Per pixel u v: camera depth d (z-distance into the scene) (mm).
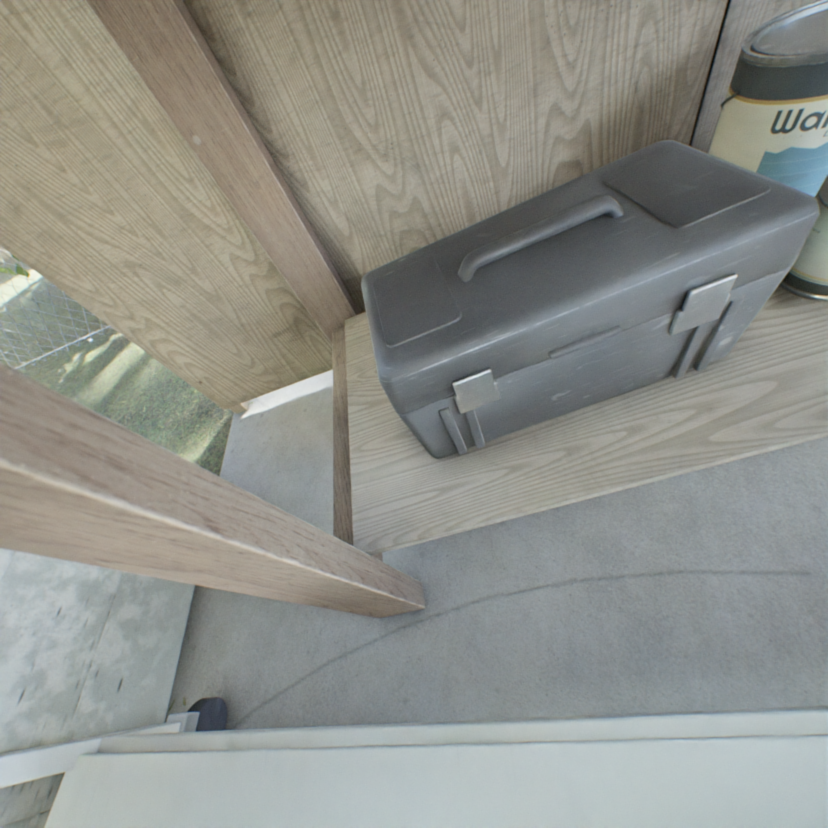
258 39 431
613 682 430
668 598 457
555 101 524
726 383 390
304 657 565
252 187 508
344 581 335
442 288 358
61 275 613
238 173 493
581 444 406
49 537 174
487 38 460
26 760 340
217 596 680
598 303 295
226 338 768
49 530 168
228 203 565
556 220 330
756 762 228
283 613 618
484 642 497
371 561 405
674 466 361
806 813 212
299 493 755
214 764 330
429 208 618
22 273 1714
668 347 363
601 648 452
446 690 481
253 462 854
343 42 444
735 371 394
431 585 562
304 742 331
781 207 274
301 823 286
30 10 389
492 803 257
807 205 269
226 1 404
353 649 548
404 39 450
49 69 425
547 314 298
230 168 487
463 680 480
